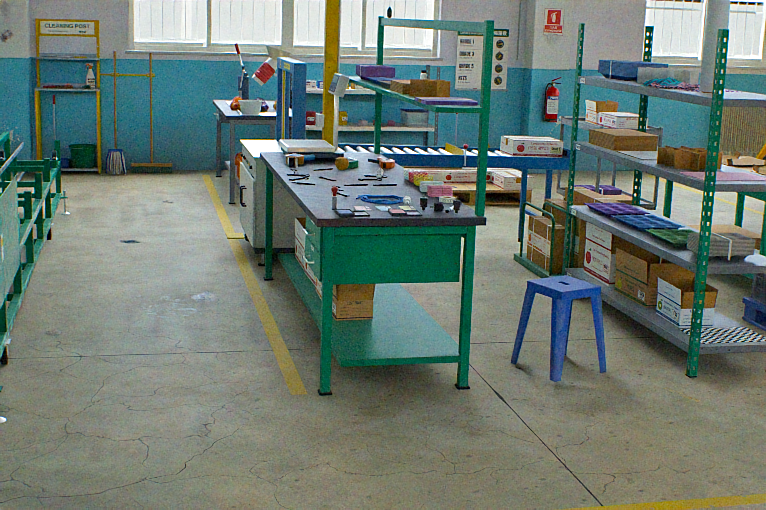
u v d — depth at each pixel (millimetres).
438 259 5236
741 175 5746
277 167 6575
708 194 5439
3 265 5281
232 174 10198
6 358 5449
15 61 11432
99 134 11759
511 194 11118
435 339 5568
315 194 5643
